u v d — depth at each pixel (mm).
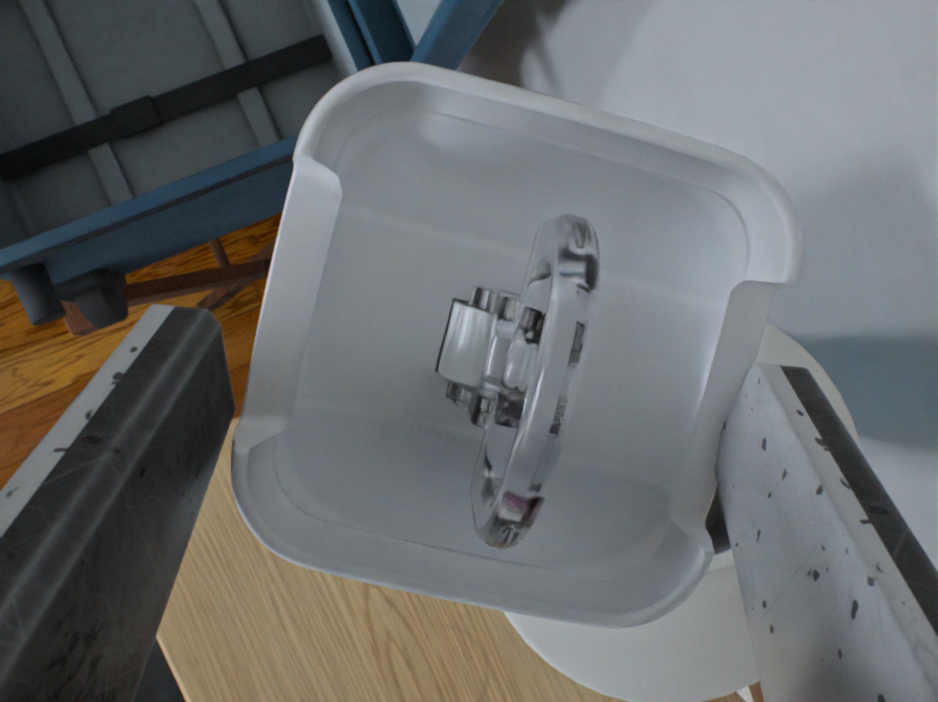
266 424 104
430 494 111
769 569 89
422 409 111
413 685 497
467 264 108
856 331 372
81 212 679
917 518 390
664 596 103
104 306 651
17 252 520
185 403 86
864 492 78
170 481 83
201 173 536
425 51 468
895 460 387
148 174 686
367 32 538
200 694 479
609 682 264
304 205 100
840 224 349
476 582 103
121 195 674
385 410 110
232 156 696
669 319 111
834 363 403
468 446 112
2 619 56
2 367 1162
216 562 480
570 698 511
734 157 94
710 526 262
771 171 384
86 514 66
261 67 688
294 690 487
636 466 113
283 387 104
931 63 264
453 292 108
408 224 106
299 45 693
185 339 89
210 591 480
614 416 113
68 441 72
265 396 104
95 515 66
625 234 109
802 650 79
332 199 100
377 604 494
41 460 69
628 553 111
